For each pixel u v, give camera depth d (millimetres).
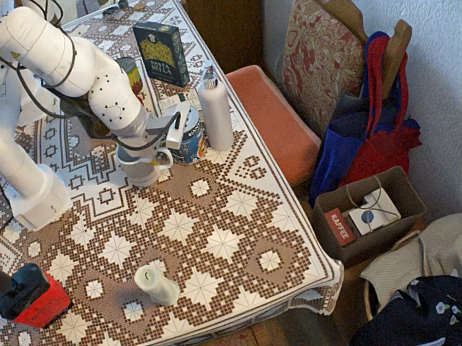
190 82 964
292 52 1094
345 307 880
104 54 572
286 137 1078
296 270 645
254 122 1128
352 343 687
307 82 1072
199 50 1043
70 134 897
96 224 734
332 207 900
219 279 647
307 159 1035
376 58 785
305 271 636
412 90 886
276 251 671
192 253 682
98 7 1501
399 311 646
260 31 1802
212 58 1021
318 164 1032
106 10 1265
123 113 575
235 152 813
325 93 990
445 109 777
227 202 741
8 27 377
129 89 583
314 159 1036
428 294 655
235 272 652
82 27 803
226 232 702
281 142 1073
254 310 612
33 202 688
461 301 622
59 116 527
